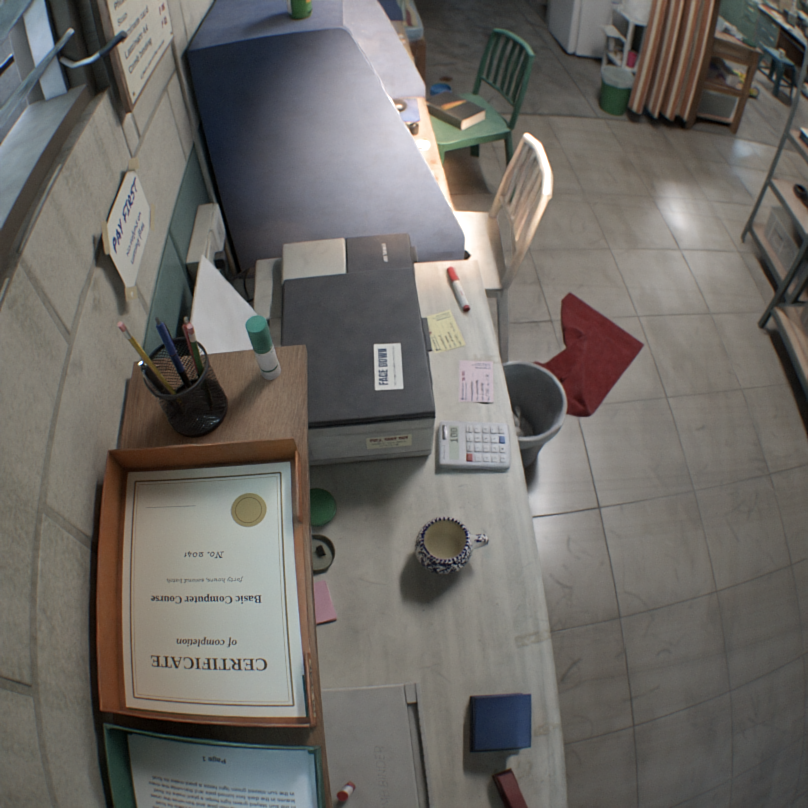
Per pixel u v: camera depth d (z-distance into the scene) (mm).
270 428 718
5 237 474
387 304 1191
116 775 447
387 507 1157
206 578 613
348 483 1185
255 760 501
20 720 346
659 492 1971
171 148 986
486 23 4050
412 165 1312
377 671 984
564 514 1945
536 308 2414
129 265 767
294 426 720
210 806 464
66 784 370
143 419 726
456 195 2794
